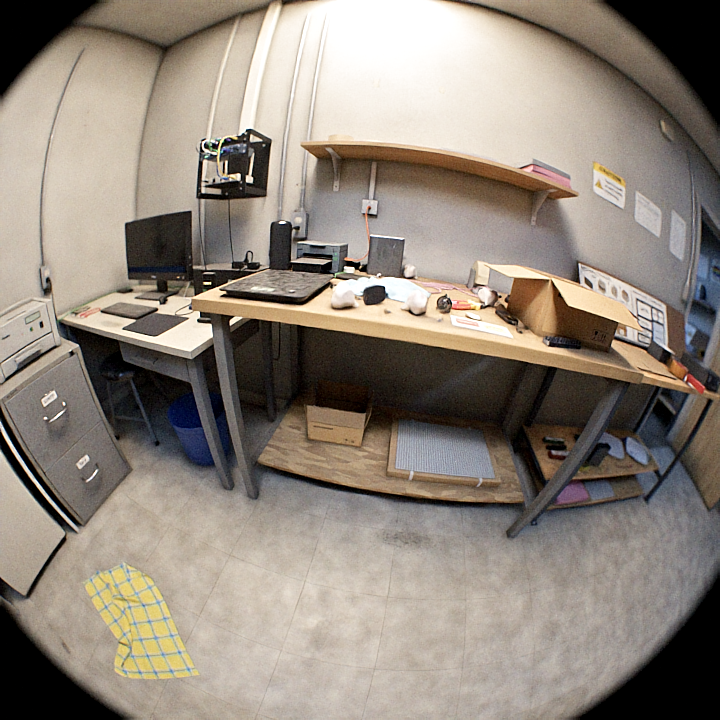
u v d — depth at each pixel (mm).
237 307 604
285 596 664
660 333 804
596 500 913
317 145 813
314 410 1080
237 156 919
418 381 1381
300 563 800
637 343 825
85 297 1042
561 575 633
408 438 1177
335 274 914
